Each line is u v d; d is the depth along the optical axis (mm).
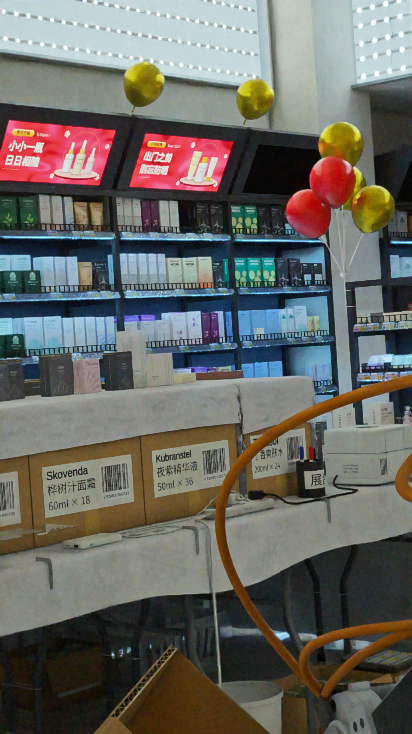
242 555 3570
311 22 8518
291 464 4020
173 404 3642
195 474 3712
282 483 3986
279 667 5159
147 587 3304
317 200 6853
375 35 8731
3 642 5072
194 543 3430
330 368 8576
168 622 5733
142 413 3559
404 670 4298
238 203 8518
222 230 7769
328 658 5249
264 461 3929
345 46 8760
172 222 7493
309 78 8553
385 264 8968
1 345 6577
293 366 8763
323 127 8556
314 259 8608
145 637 4939
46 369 3706
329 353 8574
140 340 3944
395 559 5285
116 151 7010
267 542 3637
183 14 8198
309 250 8629
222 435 3800
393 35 8643
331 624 5497
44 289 6793
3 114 6381
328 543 3838
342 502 3893
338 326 8597
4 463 3225
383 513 4042
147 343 7286
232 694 3878
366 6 8763
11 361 3671
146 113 7939
